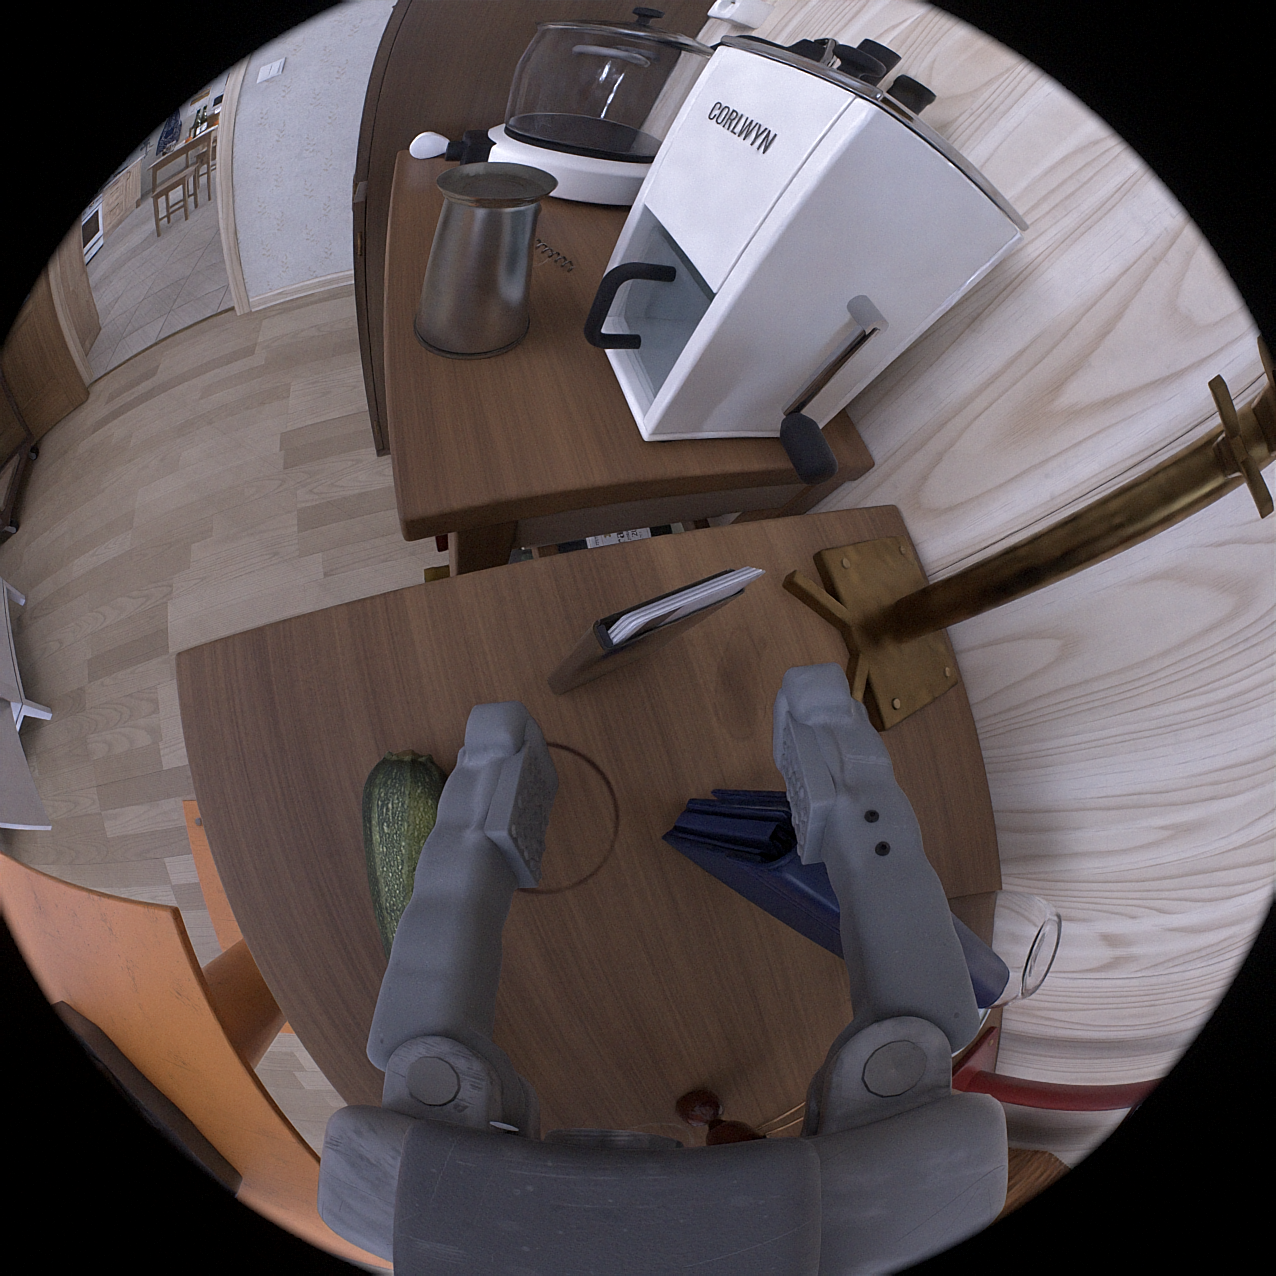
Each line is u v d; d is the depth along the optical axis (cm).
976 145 12.5
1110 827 19.7
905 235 13.1
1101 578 20.1
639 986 19.2
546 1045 16.8
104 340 72.2
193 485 88.0
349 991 14.7
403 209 28.5
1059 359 18.0
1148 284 7.8
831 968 22.4
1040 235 13.8
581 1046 17.3
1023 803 27.9
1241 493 7.1
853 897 6.8
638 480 27.1
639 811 21.8
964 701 31.7
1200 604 12.5
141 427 81.8
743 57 8.2
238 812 15.5
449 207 16.3
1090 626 21.5
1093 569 20.6
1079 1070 12.4
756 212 13.4
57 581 59.9
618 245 22.8
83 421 68.2
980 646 30.8
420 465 22.9
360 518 103.7
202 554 86.1
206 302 97.7
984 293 20.8
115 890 50.2
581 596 23.9
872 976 5.3
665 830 22.0
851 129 7.8
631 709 23.1
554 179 17.4
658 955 20.0
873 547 30.4
